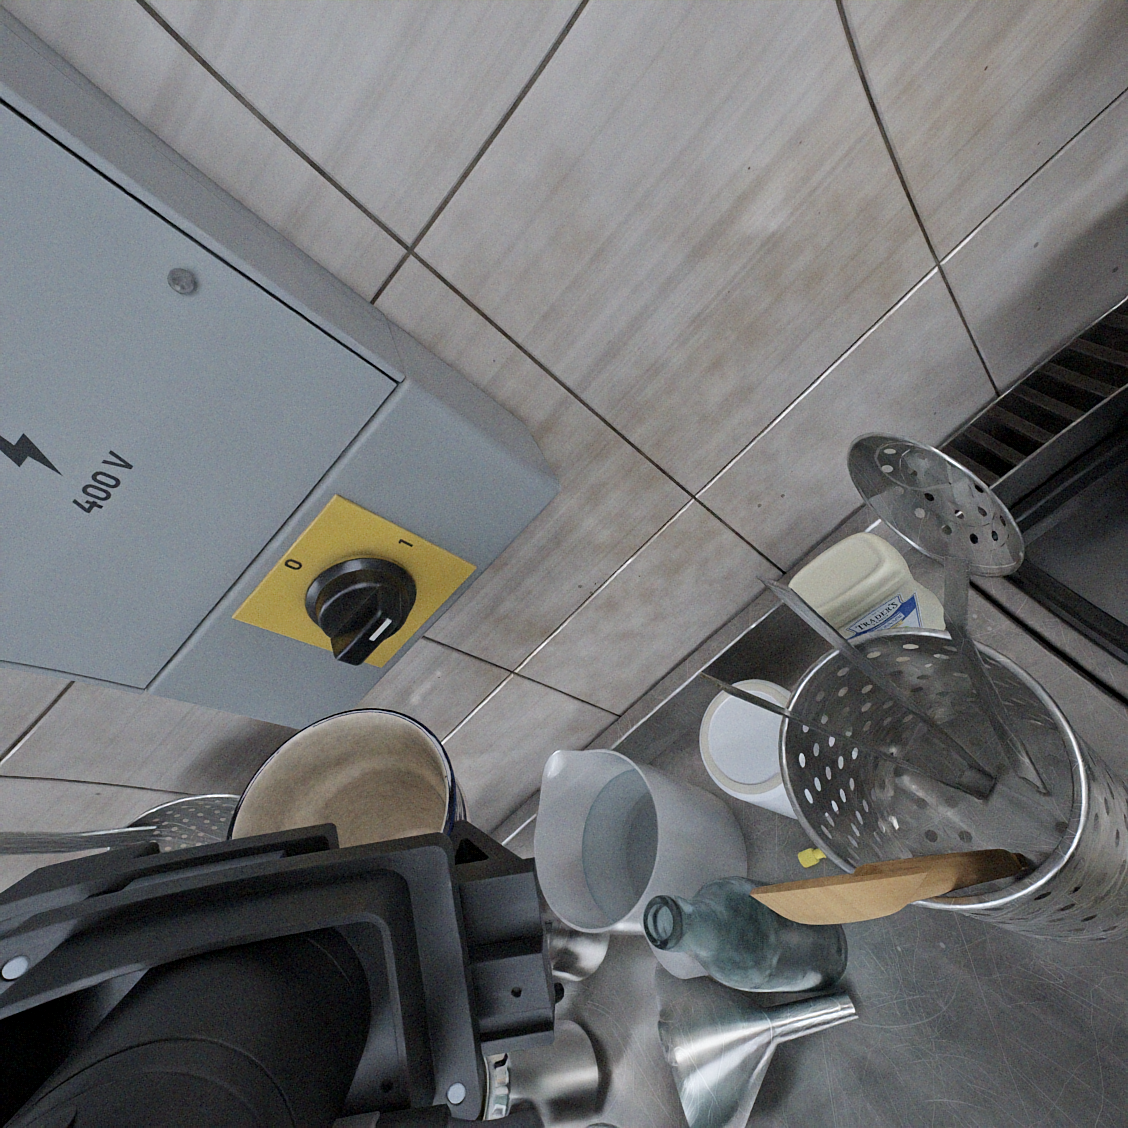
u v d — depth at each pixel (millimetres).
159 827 420
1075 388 476
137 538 278
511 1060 493
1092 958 401
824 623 323
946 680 420
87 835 387
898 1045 437
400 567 322
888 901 205
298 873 172
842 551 434
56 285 220
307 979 156
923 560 543
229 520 286
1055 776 434
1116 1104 387
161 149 254
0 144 201
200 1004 142
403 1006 158
